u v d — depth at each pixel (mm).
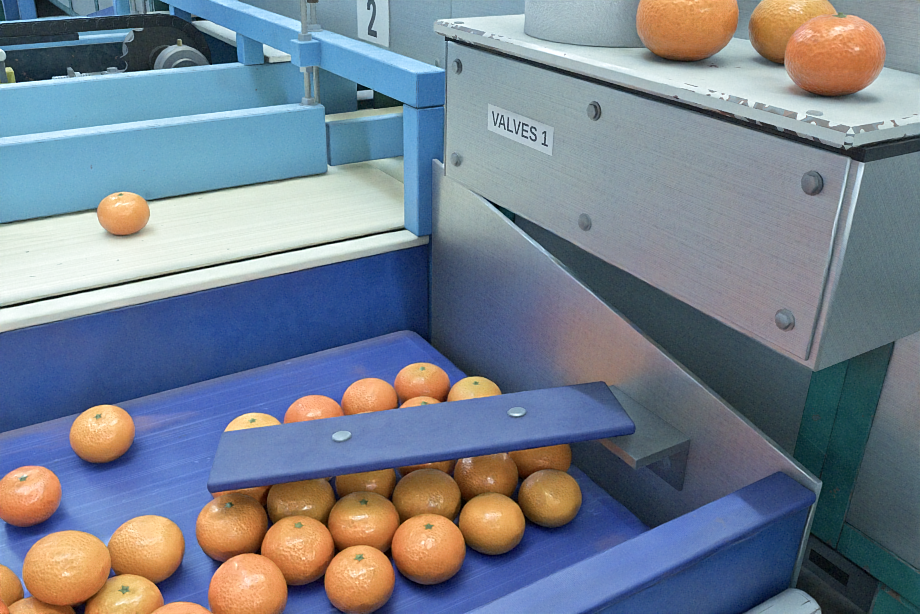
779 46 562
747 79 533
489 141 731
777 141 480
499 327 947
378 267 1020
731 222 521
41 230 1018
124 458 817
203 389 932
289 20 1294
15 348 832
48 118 1313
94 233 1012
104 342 878
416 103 958
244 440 720
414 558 654
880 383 649
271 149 1168
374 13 1217
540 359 891
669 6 550
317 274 980
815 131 443
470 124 751
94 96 1336
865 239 469
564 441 683
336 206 1112
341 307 1014
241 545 673
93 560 590
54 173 1034
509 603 513
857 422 674
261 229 1033
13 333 826
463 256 982
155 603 610
